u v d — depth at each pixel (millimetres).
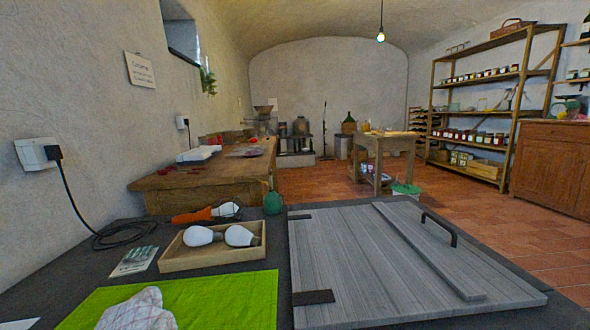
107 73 868
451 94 3784
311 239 602
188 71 1645
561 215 2084
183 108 1514
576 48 2168
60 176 657
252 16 3011
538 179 2211
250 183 996
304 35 4535
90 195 753
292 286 444
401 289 420
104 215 804
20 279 543
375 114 5198
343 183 3355
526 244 1699
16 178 550
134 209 961
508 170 2572
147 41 1151
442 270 446
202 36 2014
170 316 378
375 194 2566
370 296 409
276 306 421
